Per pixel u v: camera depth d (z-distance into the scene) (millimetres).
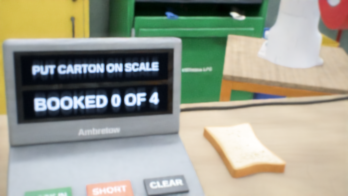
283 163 587
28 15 1734
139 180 503
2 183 525
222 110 760
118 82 541
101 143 547
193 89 1999
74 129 537
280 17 1192
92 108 537
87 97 532
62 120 530
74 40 518
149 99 557
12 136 517
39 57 506
